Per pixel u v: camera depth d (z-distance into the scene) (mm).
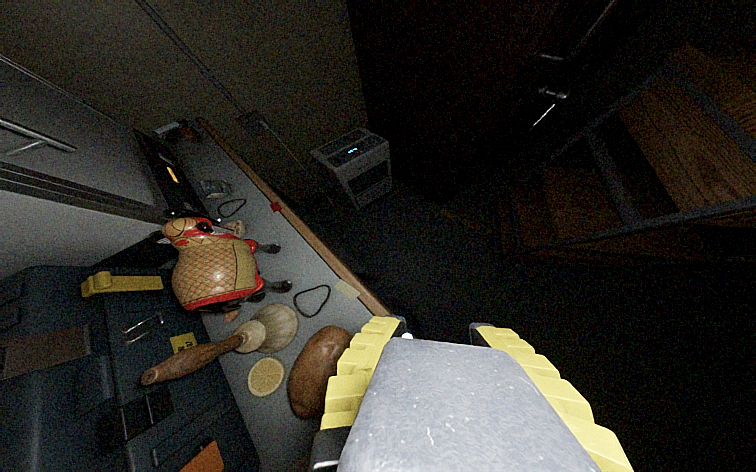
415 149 969
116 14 424
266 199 418
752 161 323
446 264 1130
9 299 188
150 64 505
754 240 1013
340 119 988
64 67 439
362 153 887
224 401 232
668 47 1084
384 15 560
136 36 460
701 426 723
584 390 805
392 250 1211
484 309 993
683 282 956
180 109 608
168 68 527
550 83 602
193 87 585
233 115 704
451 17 452
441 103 653
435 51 537
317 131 967
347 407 54
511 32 400
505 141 885
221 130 721
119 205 245
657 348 845
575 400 53
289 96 761
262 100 719
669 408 754
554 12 344
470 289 1048
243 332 233
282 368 257
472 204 1312
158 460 163
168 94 567
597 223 707
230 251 237
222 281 213
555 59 429
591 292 978
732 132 333
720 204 334
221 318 302
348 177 959
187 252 222
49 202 200
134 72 500
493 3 387
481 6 402
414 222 1293
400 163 1199
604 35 554
